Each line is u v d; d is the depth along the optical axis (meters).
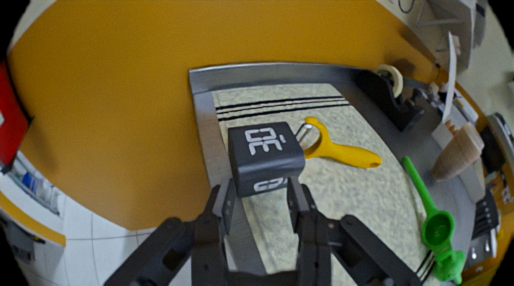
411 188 0.196
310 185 0.188
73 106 0.187
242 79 0.303
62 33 0.081
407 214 0.165
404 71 0.550
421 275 0.097
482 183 0.159
